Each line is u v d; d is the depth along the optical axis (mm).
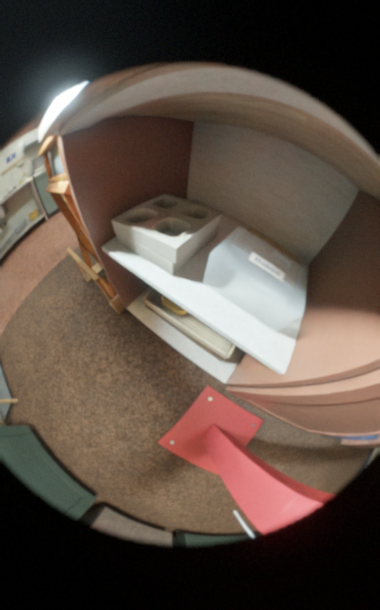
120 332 775
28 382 510
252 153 275
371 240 102
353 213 165
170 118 197
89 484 251
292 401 225
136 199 381
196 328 634
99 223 334
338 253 236
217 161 364
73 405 534
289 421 442
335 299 202
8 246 962
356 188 117
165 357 734
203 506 257
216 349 562
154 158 305
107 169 233
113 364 687
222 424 568
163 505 254
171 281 342
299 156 189
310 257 415
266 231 476
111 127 135
